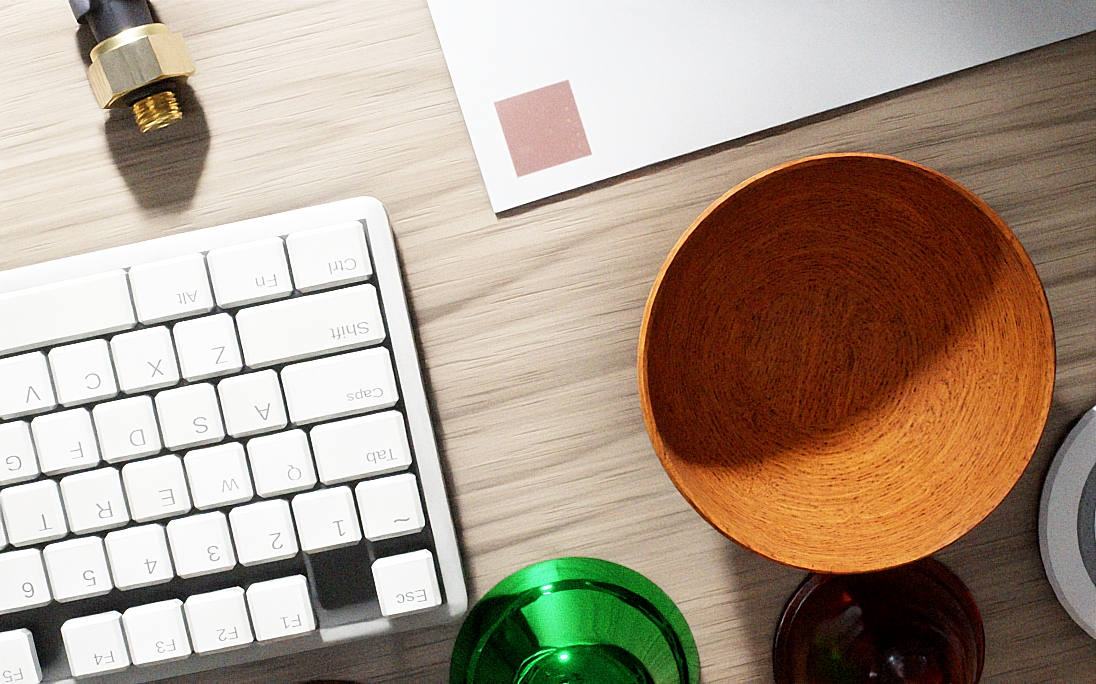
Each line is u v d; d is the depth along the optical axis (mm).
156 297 442
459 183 470
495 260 472
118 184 465
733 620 484
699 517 481
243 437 454
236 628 445
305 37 465
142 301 442
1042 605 488
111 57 435
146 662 445
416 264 471
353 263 444
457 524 477
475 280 472
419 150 469
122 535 443
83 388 442
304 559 457
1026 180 478
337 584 458
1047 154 478
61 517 443
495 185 469
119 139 464
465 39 465
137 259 449
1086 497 476
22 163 463
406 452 447
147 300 442
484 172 468
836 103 472
